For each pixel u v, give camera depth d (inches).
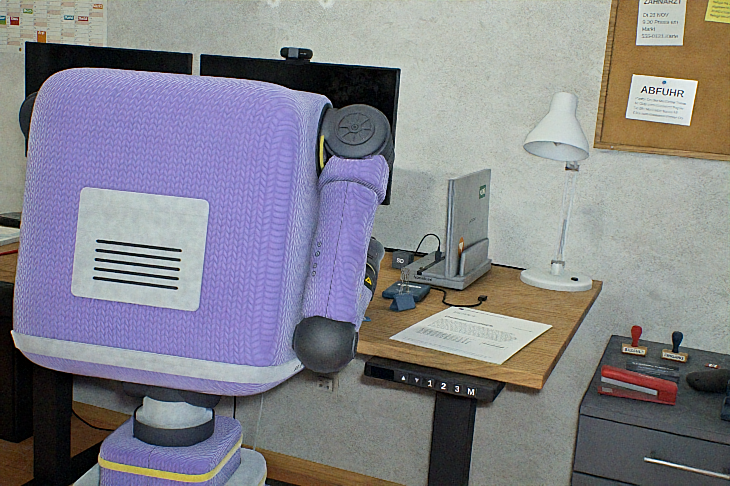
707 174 81.08
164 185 46.75
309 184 48.64
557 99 70.95
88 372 48.65
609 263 85.76
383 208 93.96
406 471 97.89
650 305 84.90
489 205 89.45
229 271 46.17
